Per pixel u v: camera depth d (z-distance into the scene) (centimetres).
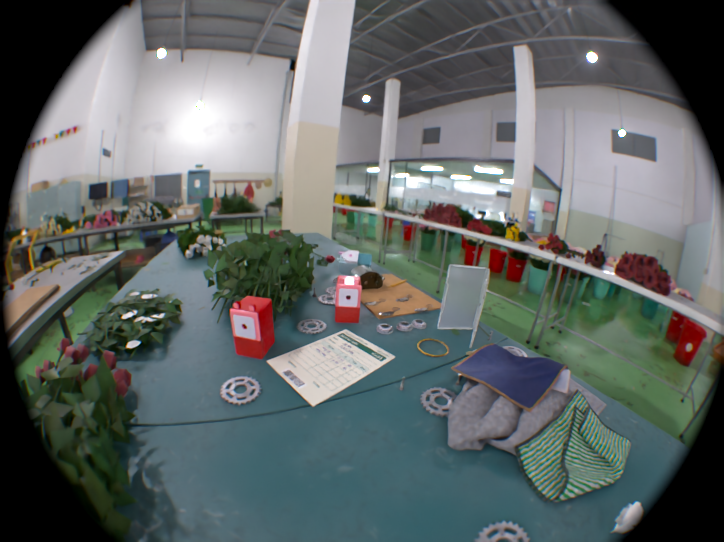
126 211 261.9
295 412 34.1
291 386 39.5
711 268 147.7
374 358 49.5
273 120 955.8
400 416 35.3
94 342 32.5
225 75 745.8
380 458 27.7
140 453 19.0
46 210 242.5
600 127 695.6
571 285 300.1
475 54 761.7
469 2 444.7
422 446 29.7
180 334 47.6
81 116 251.3
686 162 364.0
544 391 31.9
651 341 187.9
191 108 723.3
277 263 69.7
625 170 656.4
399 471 25.8
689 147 323.8
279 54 818.3
